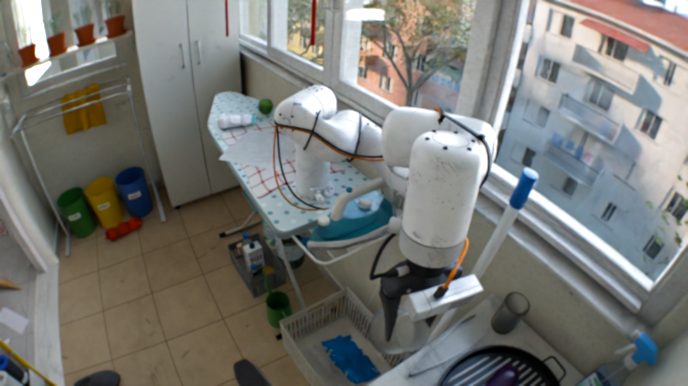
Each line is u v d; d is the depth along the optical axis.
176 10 1.447
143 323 1.431
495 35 0.634
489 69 0.682
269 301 1.541
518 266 0.735
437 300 0.342
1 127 1.132
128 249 1.817
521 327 0.714
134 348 1.306
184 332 1.438
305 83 1.344
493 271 0.812
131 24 1.604
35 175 1.573
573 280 0.570
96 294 1.506
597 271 0.544
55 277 1.524
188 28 1.546
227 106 1.455
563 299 0.634
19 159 1.344
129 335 1.357
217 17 1.606
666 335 0.399
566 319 0.632
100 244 1.811
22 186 1.330
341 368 1.366
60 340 1.212
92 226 1.873
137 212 2.019
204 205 2.220
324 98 0.787
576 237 0.611
